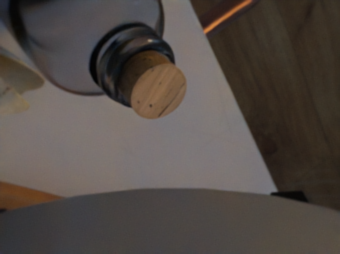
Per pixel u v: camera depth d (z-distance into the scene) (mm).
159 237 59
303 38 1415
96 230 60
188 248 57
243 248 57
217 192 70
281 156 1548
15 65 277
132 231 60
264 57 1393
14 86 286
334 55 1475
